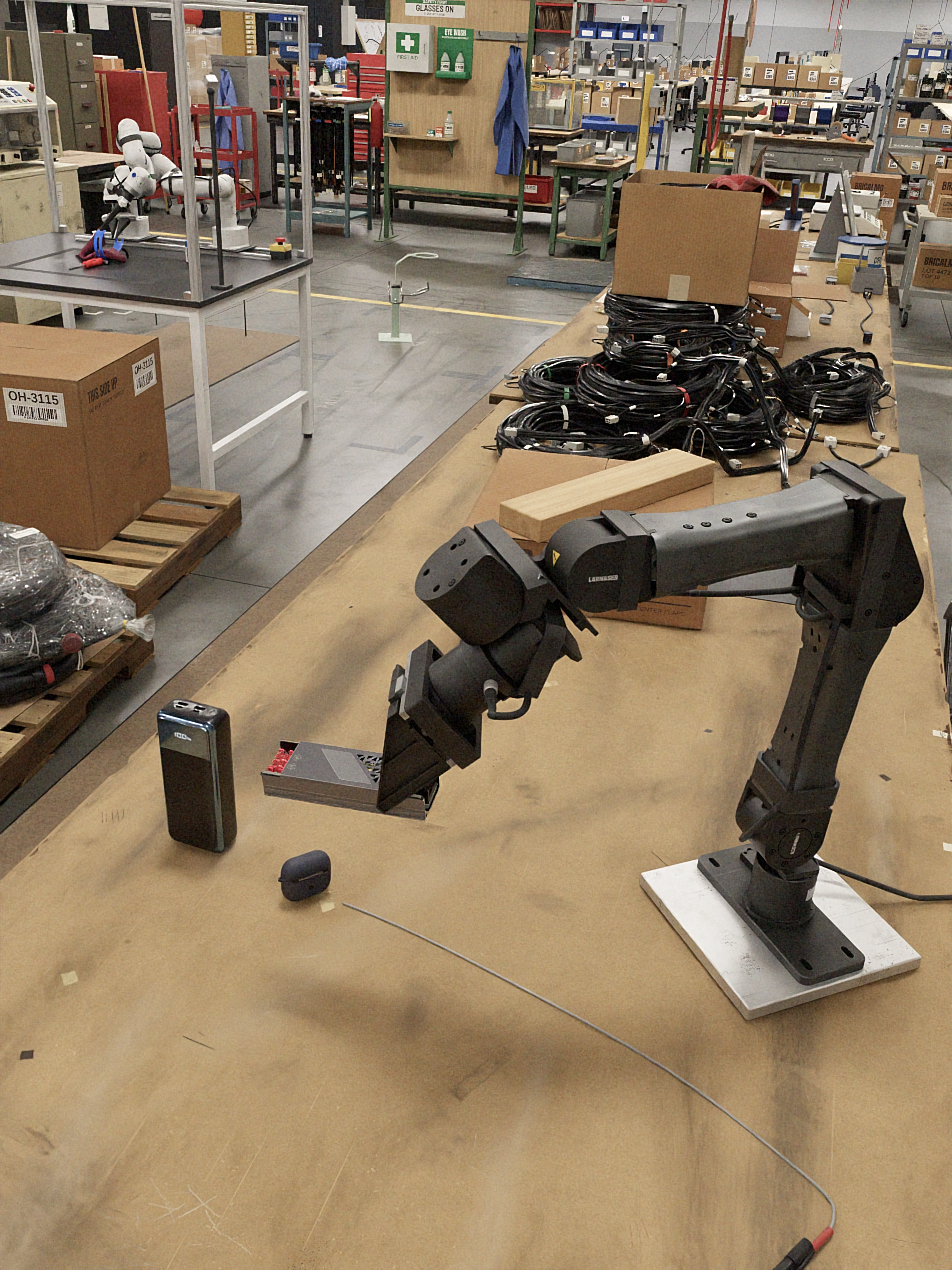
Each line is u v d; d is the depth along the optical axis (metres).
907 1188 0.891
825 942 1.092
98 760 2.844
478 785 1.338
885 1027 1.036
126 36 11.304
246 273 4.425
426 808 0.958
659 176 2.992
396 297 6.683
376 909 1.143
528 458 2.024
